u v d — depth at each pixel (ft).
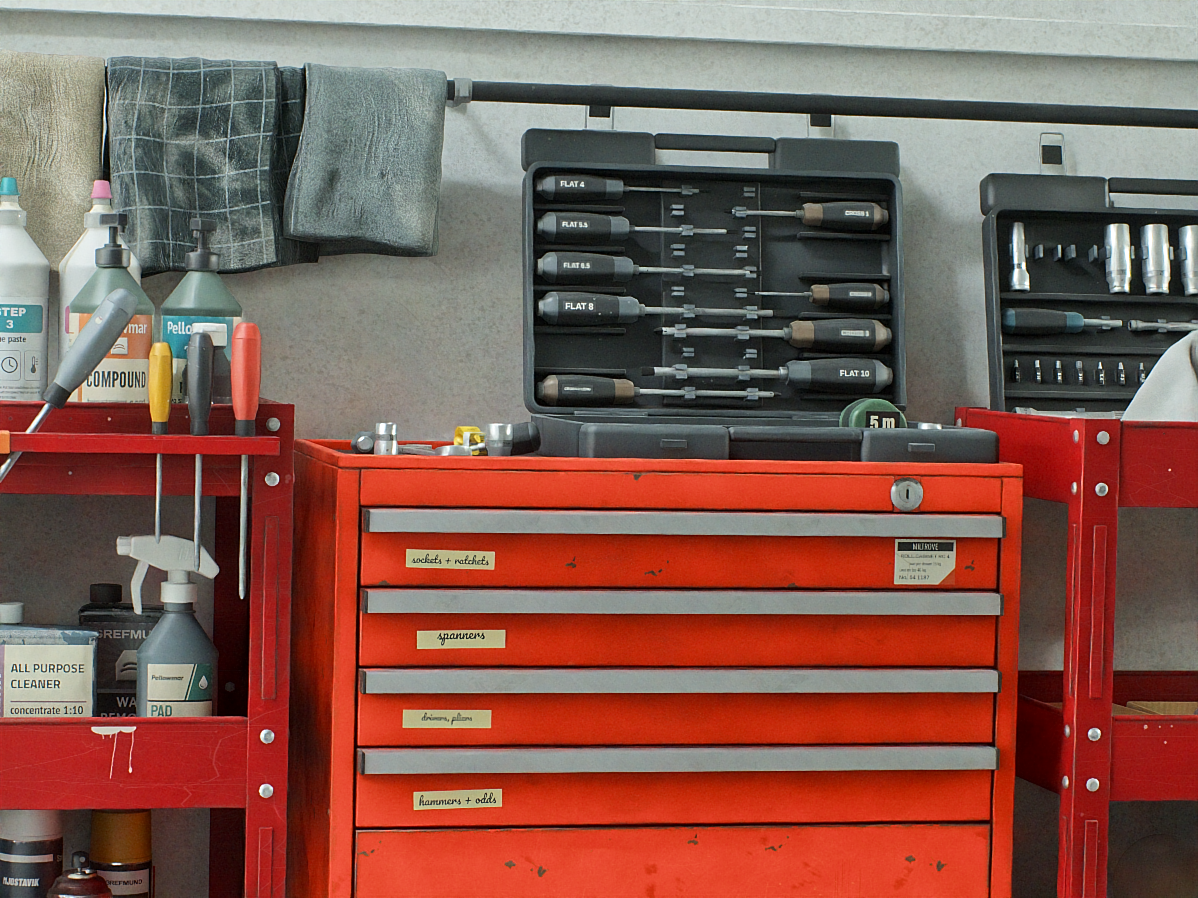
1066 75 11.369
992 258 11.136
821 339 10.979
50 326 10.649
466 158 10.922
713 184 11.042
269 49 10.762
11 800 9.325
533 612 9.590
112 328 9.197
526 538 9.651
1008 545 9.980
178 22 10.693
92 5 10.549
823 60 11.175
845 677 9.812
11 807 9.326
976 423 11.000
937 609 9.862
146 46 10.674
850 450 10.037
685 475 9.747
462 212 10.928
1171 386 10.256
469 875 9.662
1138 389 11.272
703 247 11.009
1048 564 11.440
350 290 10.858
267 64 10.509
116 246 9.800
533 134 10.836
